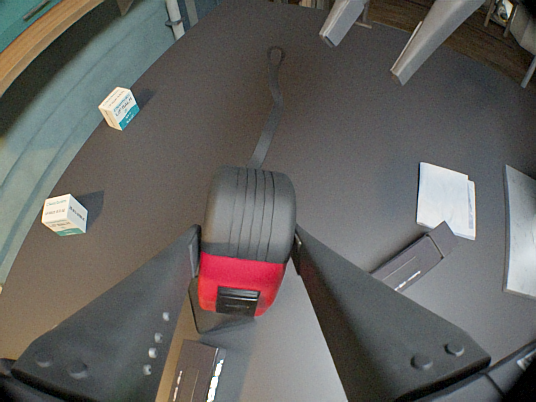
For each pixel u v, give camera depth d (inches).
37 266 18.76
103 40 40.32
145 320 2.56
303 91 26.12
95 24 36.84
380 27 32.61
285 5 36.31
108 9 37.83
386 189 20.44
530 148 21.47
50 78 33.36
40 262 18.95
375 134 23.10
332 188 20.81
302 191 20.85
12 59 19.27
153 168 22.79
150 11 47.52
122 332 2.23
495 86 26.65
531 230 16.35
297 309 16.74
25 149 33.06
